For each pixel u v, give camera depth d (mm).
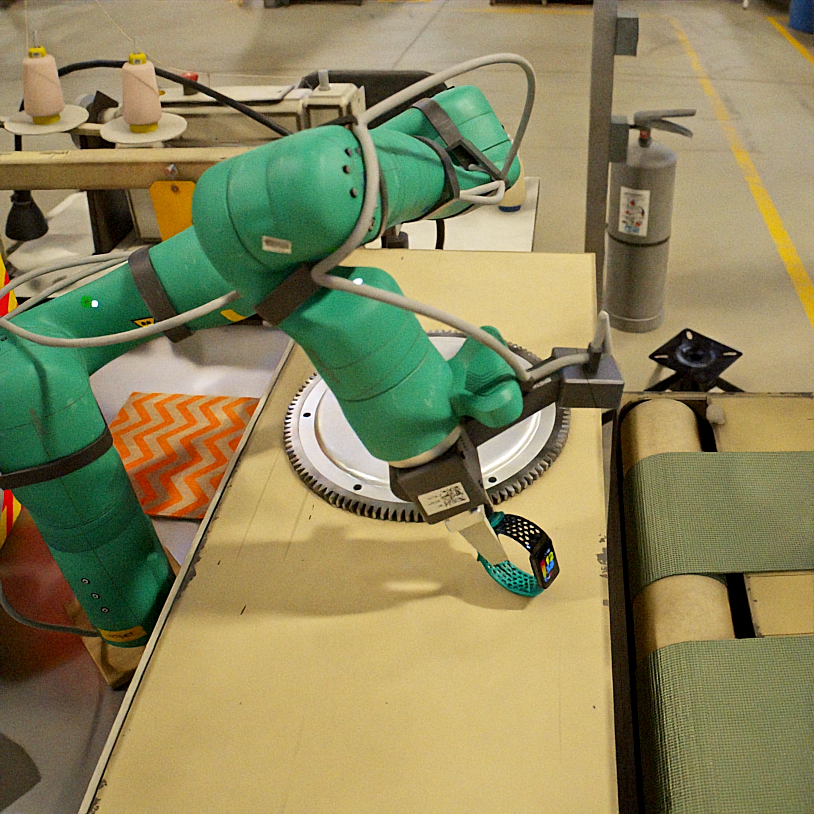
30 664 633
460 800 444
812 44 6519
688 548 689
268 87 1258
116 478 594
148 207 1262
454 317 429
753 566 673
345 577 588
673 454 794
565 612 577
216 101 1200
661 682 582
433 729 485
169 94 1221
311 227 391
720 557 681
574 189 3613
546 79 5114
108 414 954
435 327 894
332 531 627
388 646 538
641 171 2344
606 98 2077
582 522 657
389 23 6417
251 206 389
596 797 452
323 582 581
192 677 494
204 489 857
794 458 797
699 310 2784
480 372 499
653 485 762
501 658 538
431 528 640
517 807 443
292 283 417
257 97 1211
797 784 500
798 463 791
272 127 1162
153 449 903
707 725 540
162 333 619
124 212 1329
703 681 572
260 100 1205
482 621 564
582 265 1035
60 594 708
